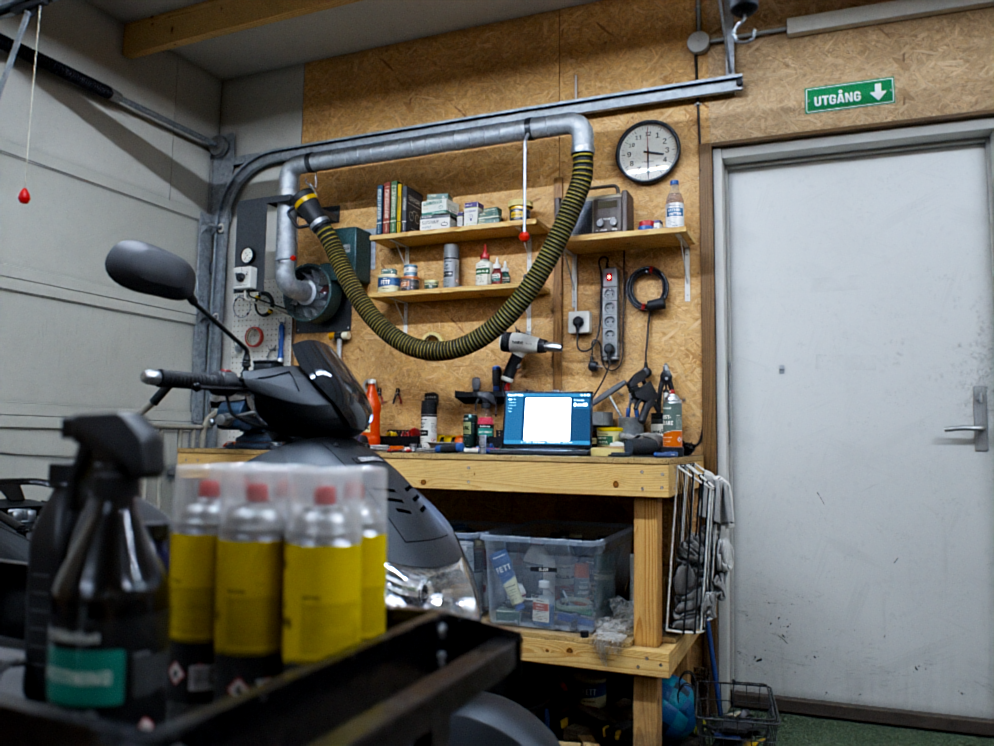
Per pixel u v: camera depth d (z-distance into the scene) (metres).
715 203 2.963
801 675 2.816
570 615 2.435
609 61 3.164
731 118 2.953
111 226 3.292
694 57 3.018
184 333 3.661
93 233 3.208
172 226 3.608
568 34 3.244
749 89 2.936
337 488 1.542
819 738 2.554
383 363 3.458
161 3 3.241
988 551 2.620
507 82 3.336
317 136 3.704
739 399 2.984
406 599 1.463
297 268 3.517
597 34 3.193
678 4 3.070
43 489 2.974
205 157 3.855
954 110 2.655
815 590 2.823
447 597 1.601
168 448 3.556
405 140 3.126
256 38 3.536
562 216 2.843
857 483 2.799
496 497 3.198
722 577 2.499
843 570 2.792
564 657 2.331
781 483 2.900
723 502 2.519
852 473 2.808
